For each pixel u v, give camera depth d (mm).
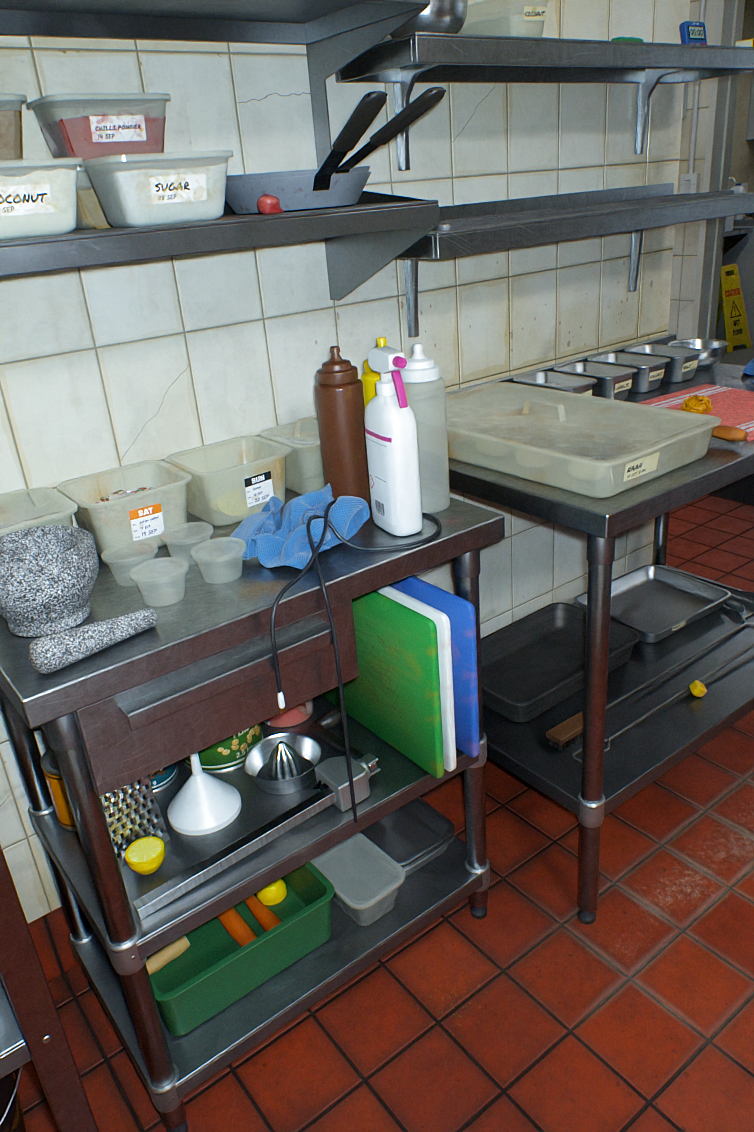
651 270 2088
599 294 1997
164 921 1171
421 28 1324
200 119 1312
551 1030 1440
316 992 1406
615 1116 1301
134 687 1012
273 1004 1378
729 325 6314
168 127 1286
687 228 3870
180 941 1469
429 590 1387
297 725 1578
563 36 1704
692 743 1660
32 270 936
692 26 1780
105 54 1204
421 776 1415
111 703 999
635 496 1289
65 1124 1013
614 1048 1402
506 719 1766
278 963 1419
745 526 3340
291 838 1303
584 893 1602
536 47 1391
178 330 1389
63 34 1153
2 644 1041
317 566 1141
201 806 1330
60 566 1009
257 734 1497
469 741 1432
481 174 1680
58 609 1035
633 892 1700
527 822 1909
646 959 1556
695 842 1812
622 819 1895
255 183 1178
